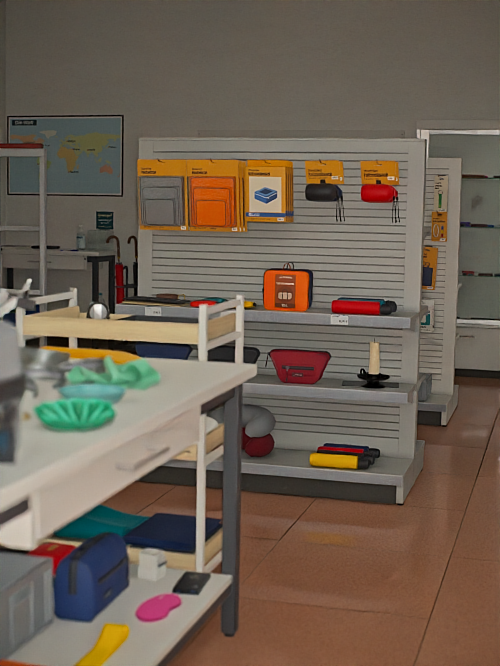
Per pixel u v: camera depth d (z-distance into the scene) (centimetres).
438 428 595.0
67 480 193.3
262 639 299.9
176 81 855.7
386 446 466.8
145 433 218.8
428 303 611.1
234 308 456.6
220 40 842.9
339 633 305.1
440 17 796.8
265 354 477.0
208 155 474.6
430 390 619.9
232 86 844.1
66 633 254.9
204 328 304.8
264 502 439.9
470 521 417.8
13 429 177.9
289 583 345.4
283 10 827.3
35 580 250.1
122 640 249.2
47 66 883.6
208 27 844.4
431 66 802.3
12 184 902.1
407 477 447.0
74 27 873.9
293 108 833.1
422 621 315.0
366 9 810.6
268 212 453.1
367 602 329.7
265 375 475.1
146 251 486.9
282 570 357.7
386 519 418.8
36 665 217.7
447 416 602.3
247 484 455.3
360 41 814.3
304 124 832.1
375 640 300.5
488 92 793.3
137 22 859.3
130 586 287.6
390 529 405.7
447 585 345.8
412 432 463.1
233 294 478.1
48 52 882.1
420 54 803.5
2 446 176.9
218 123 850.1
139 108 866.2
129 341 884.6
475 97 796.1
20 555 257.8
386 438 466.4
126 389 238.2
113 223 874.7
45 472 176.1
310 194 444.8
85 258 847.9
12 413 175.2
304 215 467.2
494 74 790.8
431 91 804.2
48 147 890.1
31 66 887.3
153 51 858.2
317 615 318.5
